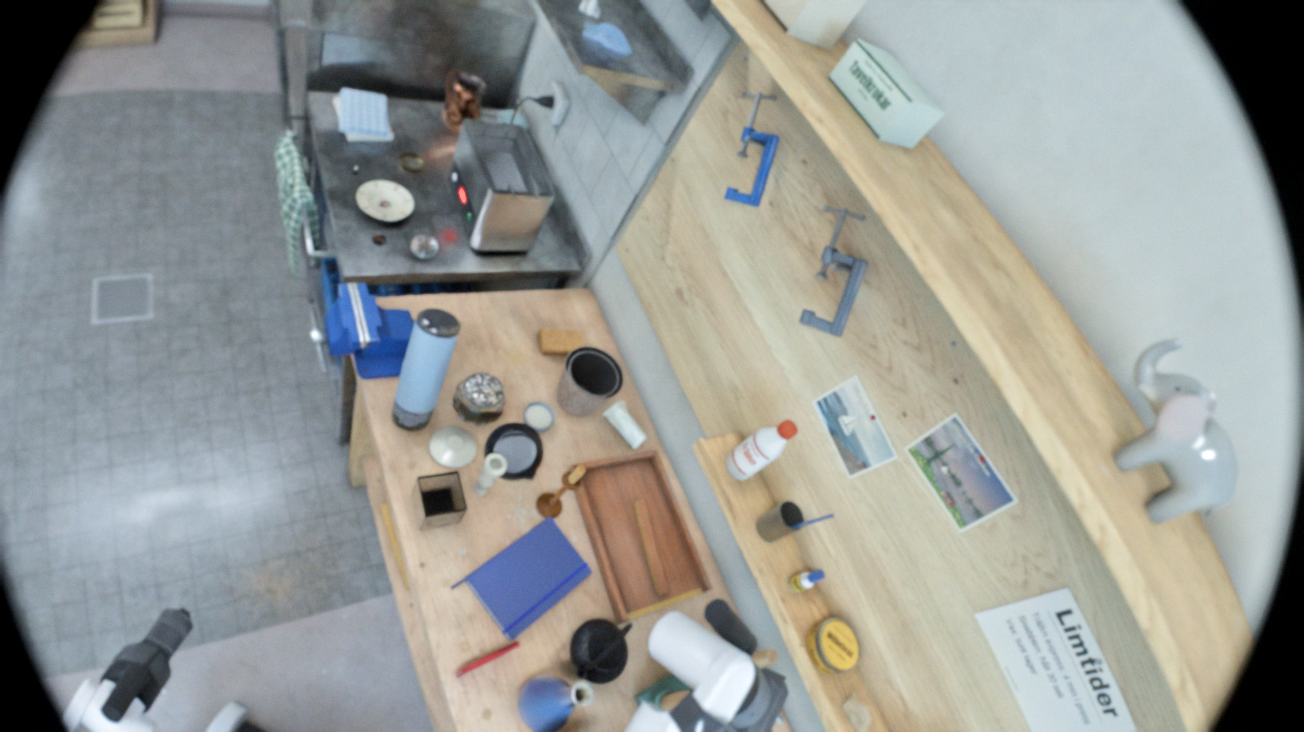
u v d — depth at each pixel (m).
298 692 1.514
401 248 1.357
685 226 1.221
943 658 0.859
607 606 1.147
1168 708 0.594
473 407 1.171
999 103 0.706
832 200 0.922
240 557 1.622
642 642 1.140
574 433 1.327
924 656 0.887
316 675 1.558
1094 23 0.592
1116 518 0.467
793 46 0.728
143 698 0.714
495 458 1.075
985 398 0.766
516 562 1.095
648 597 1.188
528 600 1.067
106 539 1.466
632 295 1.447
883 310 0.876
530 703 0.903
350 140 1.465
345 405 1.736
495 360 1.335
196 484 1.662
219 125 2.379
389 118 1.573
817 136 0.926
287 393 1.941
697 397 1.265
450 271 1.388
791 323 1.025
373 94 1.542
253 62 2.666
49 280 1.715
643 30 1.231
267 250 2.184
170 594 1.484
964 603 0.823
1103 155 0.618
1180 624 0.435
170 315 1.878
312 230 1.392
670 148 1.254
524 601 1.063
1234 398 0.539
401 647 1.701
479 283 2.275
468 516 1.118
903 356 0.859
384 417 1.146
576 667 1.016
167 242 2.002
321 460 1.881
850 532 0.981
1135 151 0.588
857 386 0.931
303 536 1.736
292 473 1.816
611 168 1.430
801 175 0.963
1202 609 0.471
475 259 1.442
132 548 1.491
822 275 0.906
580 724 1.007
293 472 1.819
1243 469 0.536
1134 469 0.540
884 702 0.959
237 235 2.155
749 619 1.251
